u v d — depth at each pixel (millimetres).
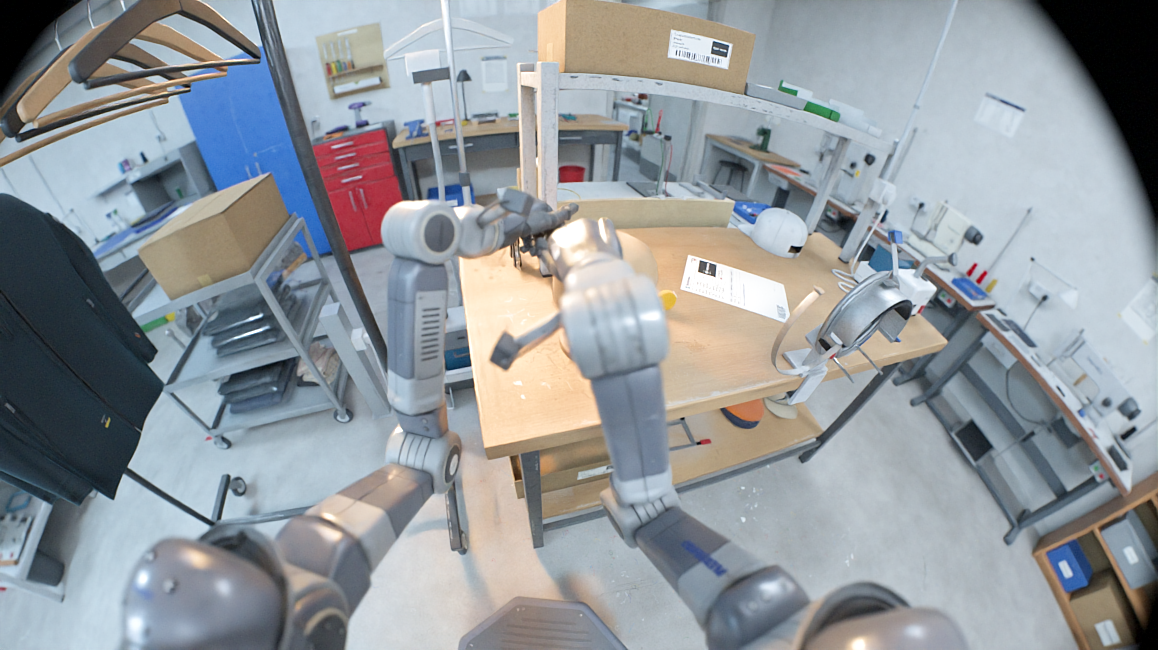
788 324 396
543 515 1130
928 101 1200
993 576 982
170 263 772
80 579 903
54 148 1035
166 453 1432
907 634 109
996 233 1132
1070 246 719
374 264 2566
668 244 969
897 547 1164
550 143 581
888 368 951
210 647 112
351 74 1885
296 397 1488
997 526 1137
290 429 1563
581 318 220
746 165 3122
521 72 595
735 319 746
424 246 310
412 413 390
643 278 221
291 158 1966
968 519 1193
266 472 1405
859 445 1516
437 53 769
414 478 406
